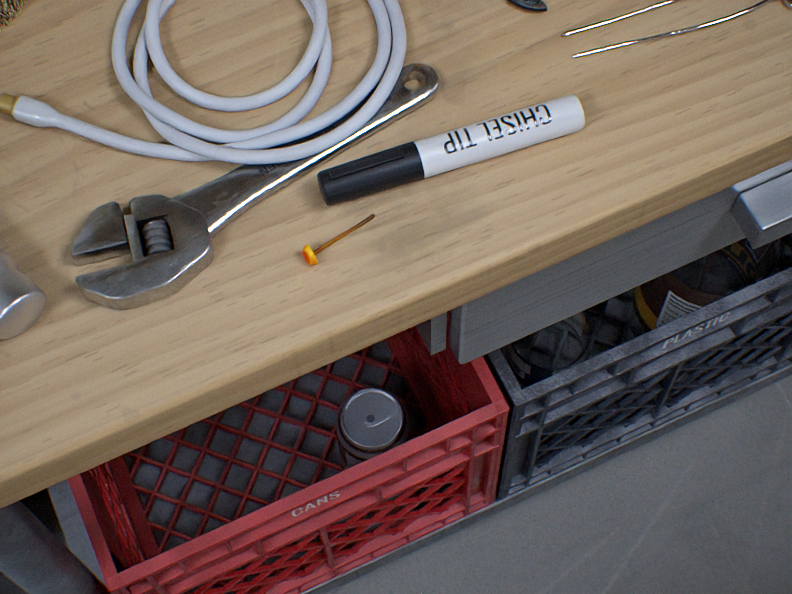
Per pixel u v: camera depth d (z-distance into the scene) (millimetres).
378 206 676
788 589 1483
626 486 1535
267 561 1291
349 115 688
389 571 1504
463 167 684
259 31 721
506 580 1496
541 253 677
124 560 1085
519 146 676
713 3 720
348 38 717
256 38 719
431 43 715
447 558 1508
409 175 666
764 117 690
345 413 1205
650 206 687
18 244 674
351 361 1371
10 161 693
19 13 729
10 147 697
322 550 1294
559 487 1537
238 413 1352
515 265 676
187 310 656
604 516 1522
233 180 673
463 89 703
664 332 1074
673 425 1347
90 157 693
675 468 1542
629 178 678
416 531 1257
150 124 700
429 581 1498
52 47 721
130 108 704
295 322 652
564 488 1537
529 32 716
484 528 1521
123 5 721
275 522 1060
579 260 753
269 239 671
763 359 1302
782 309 1169
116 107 704
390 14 715
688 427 1561
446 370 1212
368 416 1201
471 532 1519
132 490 1305
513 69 707
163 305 658
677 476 1538
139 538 1286
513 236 667
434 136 672
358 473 1035
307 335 649
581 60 708
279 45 717
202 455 1317
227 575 1130
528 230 668
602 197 675
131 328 653
